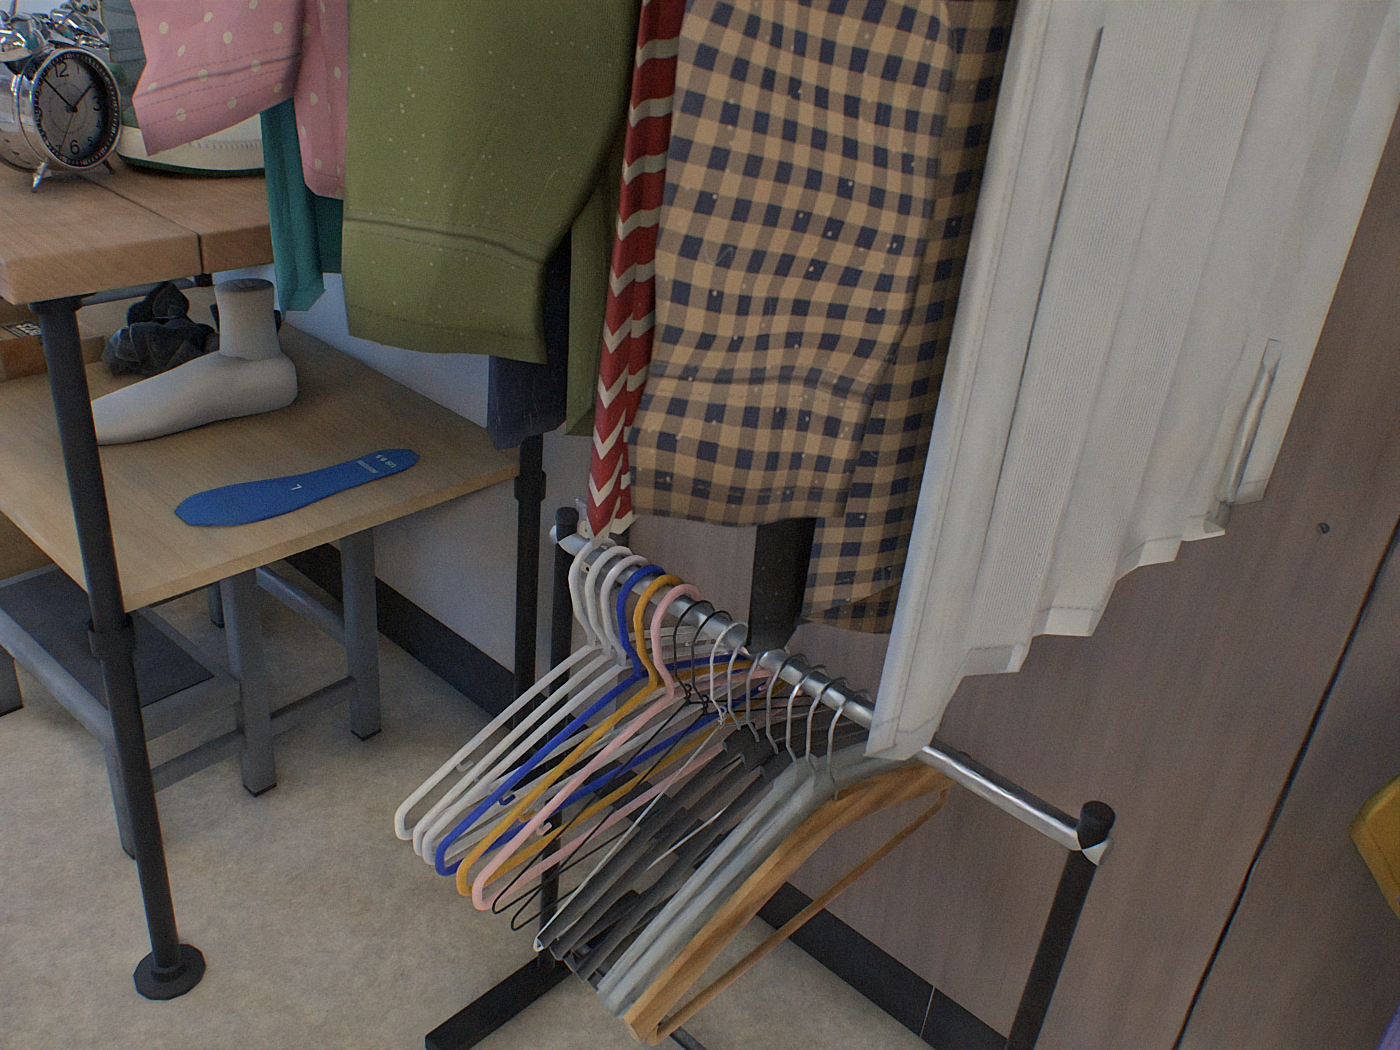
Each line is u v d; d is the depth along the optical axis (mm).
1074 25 368
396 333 542
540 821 925
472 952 1327
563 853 970
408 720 1673
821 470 444
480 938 1345
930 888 1176
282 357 1421
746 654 907
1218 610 886
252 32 628
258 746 1482
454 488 1307
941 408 428
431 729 1660
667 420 407
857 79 372
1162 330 525
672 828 897
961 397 422
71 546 1126
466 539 1608
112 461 1284
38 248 864
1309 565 830
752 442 418
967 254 401
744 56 353
